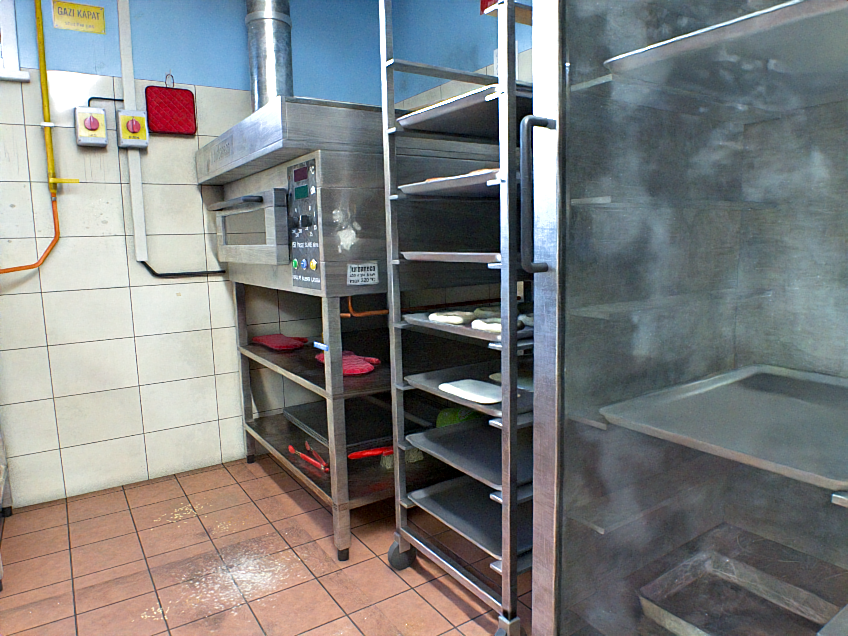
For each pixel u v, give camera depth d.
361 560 1.707
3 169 1.953
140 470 2.304
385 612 1.461
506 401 1.187
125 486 2.263
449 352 2.167
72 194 2.079
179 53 2.230
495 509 1.541
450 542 1.798
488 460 1.447
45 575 1.639
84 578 1.625
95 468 2.210
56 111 2.023
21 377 2.045
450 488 1.677
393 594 1.536
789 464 0.802
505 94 1.102
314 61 2.540
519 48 1.990
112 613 1.466
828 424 0.961
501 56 1.101
